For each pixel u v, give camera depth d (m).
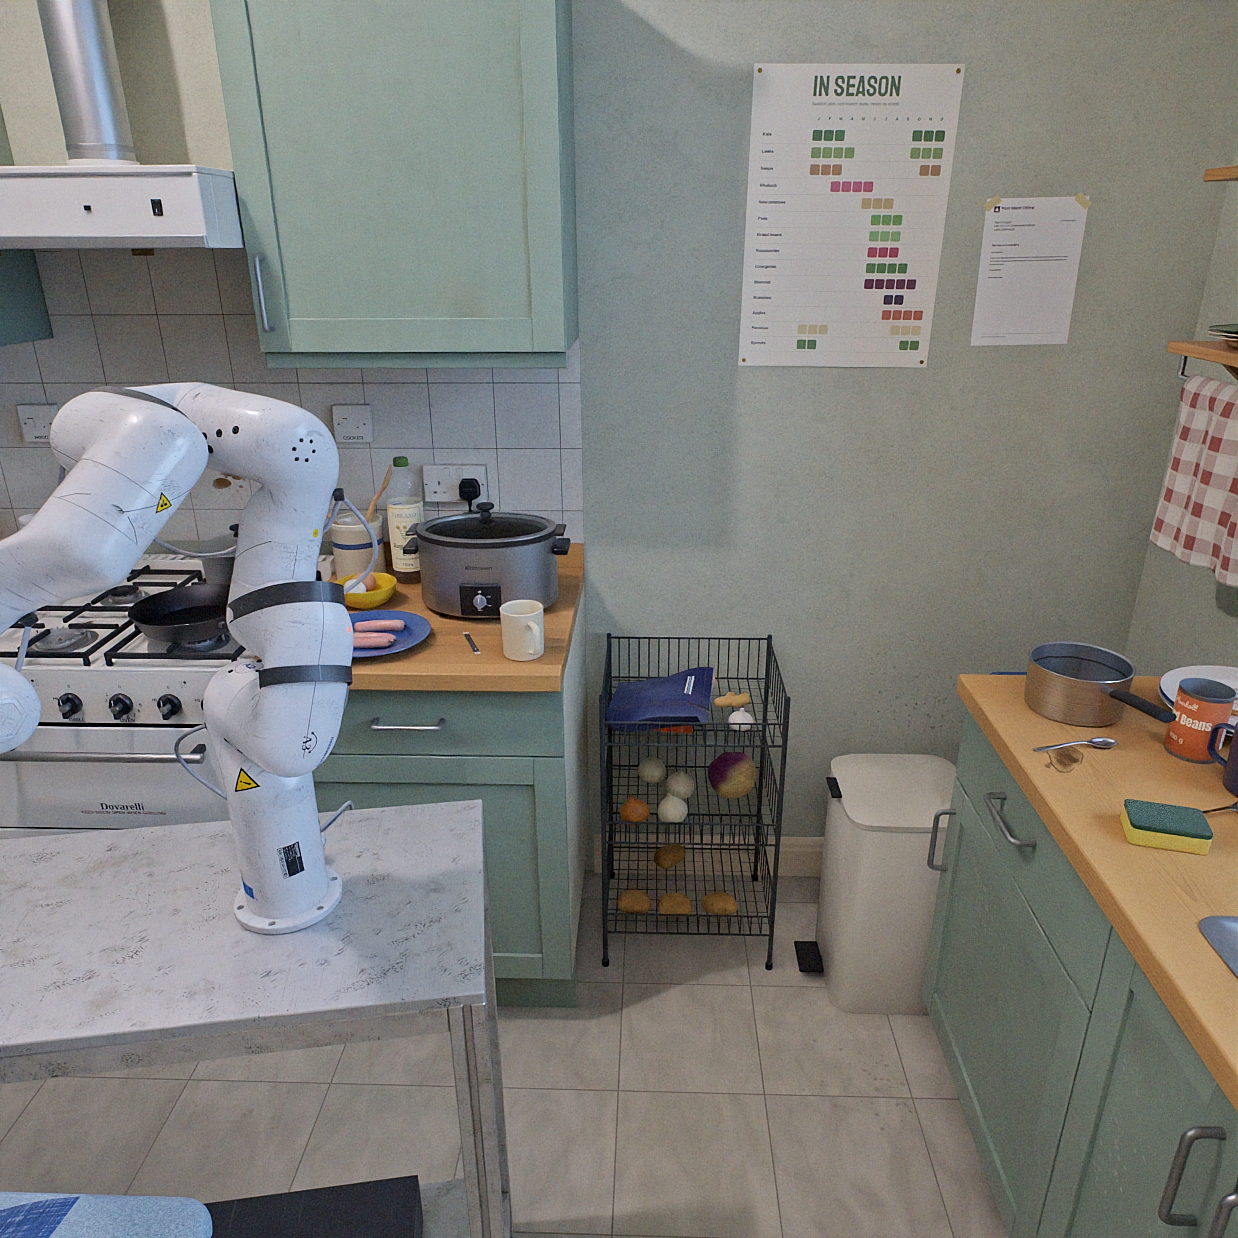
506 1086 1.953
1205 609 1.982
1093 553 2.226
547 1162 1.792
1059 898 1.320
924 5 1.818
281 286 1.750
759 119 1.901
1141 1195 1.109
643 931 2.390
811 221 1.967
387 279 1.747
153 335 2.100
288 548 0.967
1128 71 1.848
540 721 1.790
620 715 2.151
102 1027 0.951
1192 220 1.945
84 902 1.131
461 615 1.930
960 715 2.402
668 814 2.179
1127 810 1.239
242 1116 1.889
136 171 1.557
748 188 1.950
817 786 2.497
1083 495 2.173
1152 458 2.135
